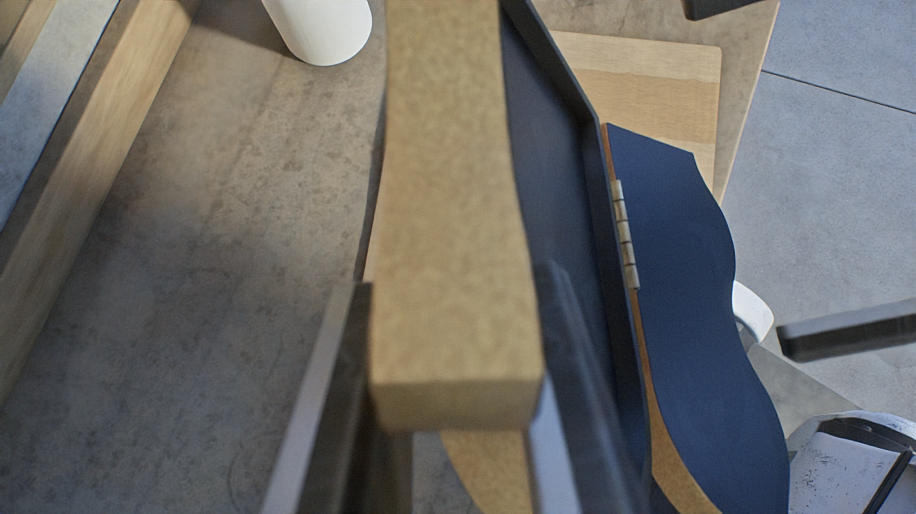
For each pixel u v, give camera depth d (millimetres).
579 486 59
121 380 479
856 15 1422
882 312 142
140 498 460
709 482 201
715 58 500
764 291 1306
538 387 55
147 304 491
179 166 513
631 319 211
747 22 510
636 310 221
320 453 67
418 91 80
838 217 1329
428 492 449
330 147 509
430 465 453
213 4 543
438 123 78
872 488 564
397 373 54
